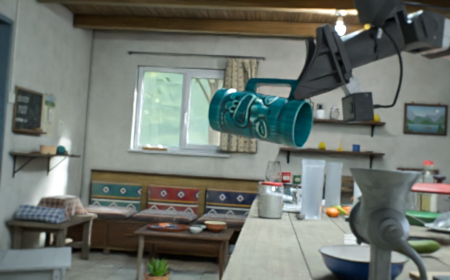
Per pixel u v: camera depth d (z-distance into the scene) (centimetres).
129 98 558.2
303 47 546.3
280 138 78.7
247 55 550.6
